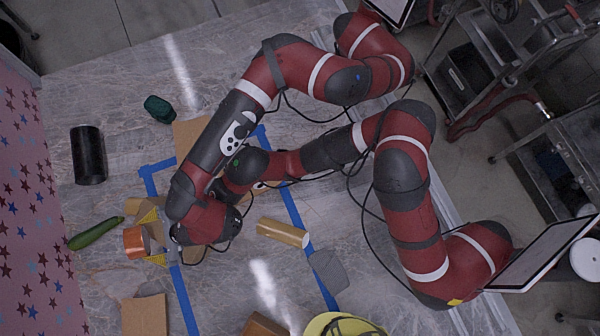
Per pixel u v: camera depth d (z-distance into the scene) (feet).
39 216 3.854
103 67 4.942
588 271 2.202
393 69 3.080
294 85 2.698
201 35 5.126
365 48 3.576
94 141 4.355
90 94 4.816
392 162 2.247
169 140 4.648
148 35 7.871
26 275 3.301
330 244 4.306
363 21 3.610
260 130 4.715
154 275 4.156
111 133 4.658
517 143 6.287
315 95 2.629
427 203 2.355
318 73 2.527
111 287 4.105
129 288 4.107
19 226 3.466
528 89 7.071
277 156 3.342
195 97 4.836
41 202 3.990
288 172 3.405
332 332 3.872
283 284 4.160
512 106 7.560
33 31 7.846
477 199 6.946
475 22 5.793
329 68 2.514
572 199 6.298
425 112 2.514
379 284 4.183
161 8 8.089
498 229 3.084
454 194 6.966
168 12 8.060
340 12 5.297
